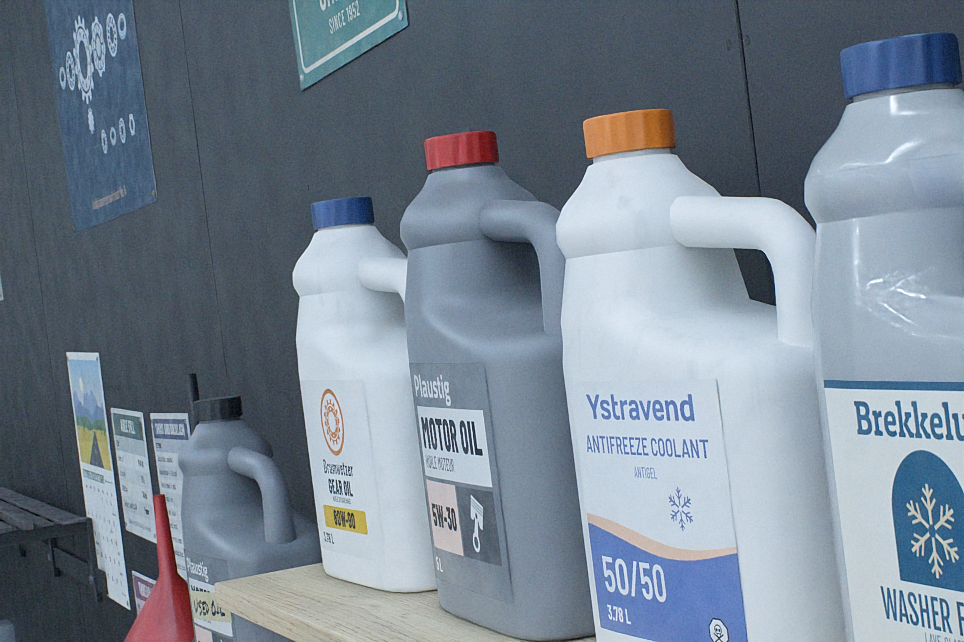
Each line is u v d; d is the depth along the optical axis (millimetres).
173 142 2235
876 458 669
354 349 1237
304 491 1904
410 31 1473
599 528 883
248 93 1914
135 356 2587
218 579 1615
